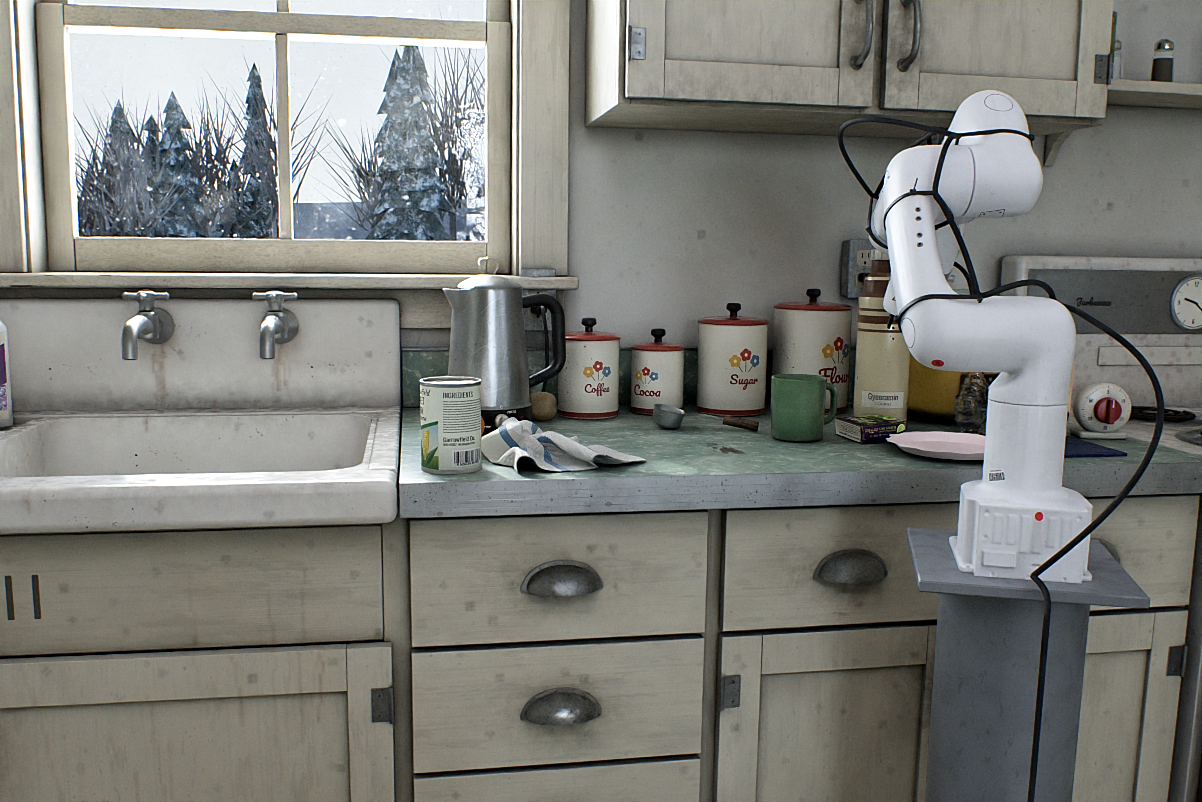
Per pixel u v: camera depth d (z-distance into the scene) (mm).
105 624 1247
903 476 1345
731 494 1307
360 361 1791
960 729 1116
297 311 1761
